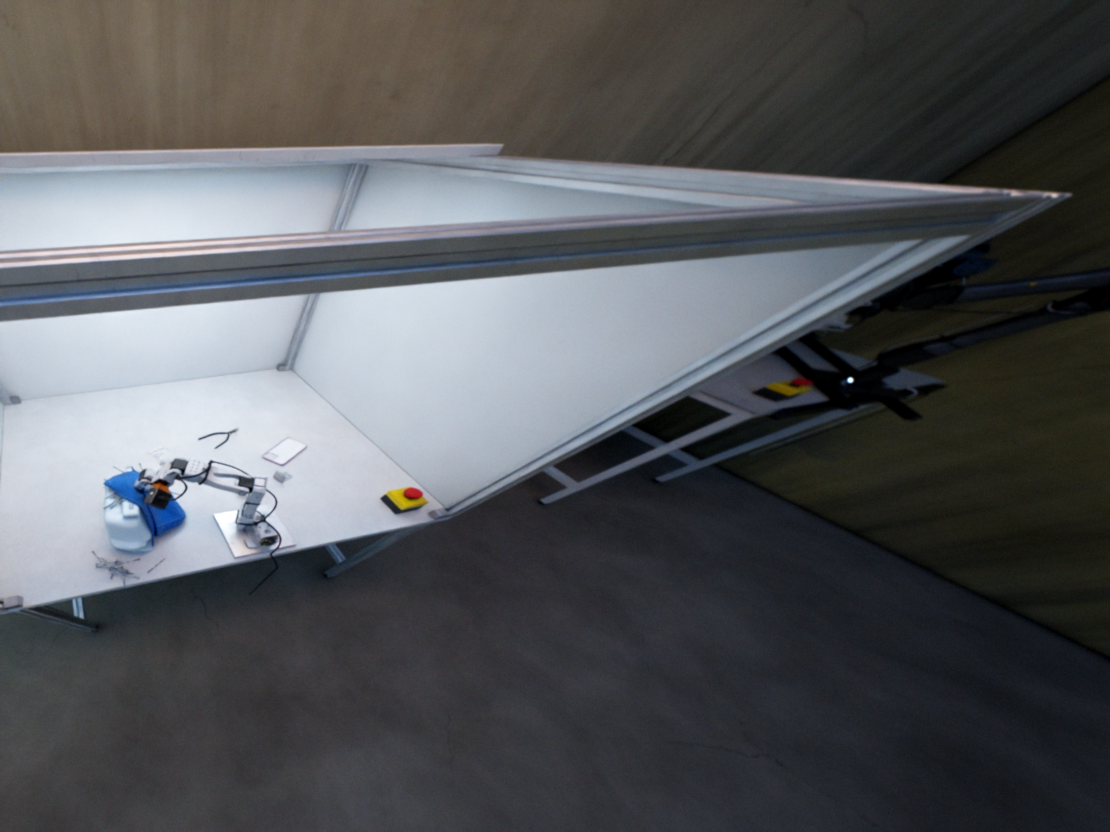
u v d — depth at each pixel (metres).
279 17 0.629
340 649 1.340
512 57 0.746
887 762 1.097
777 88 0.915
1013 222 0.281
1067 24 0.931
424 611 1.442
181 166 0.732
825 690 1.236
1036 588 1.377
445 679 1.266
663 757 1.109
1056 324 1.234
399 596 1.488
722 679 1.262
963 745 1.126
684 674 1.274
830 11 0.795
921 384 1.208
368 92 0.746
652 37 0.768
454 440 0.807
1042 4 0.876
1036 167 1.200
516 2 0.676
